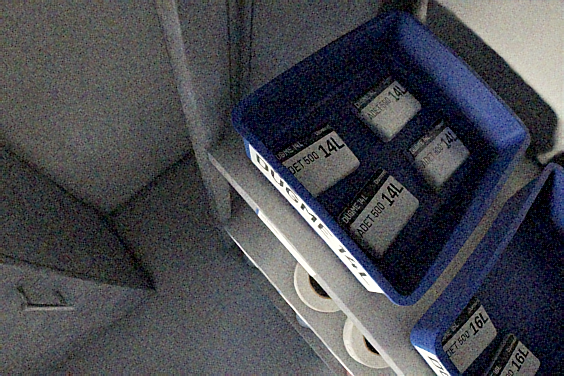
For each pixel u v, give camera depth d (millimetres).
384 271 389
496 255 298
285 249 835
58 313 686
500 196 420
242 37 1033
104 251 975
